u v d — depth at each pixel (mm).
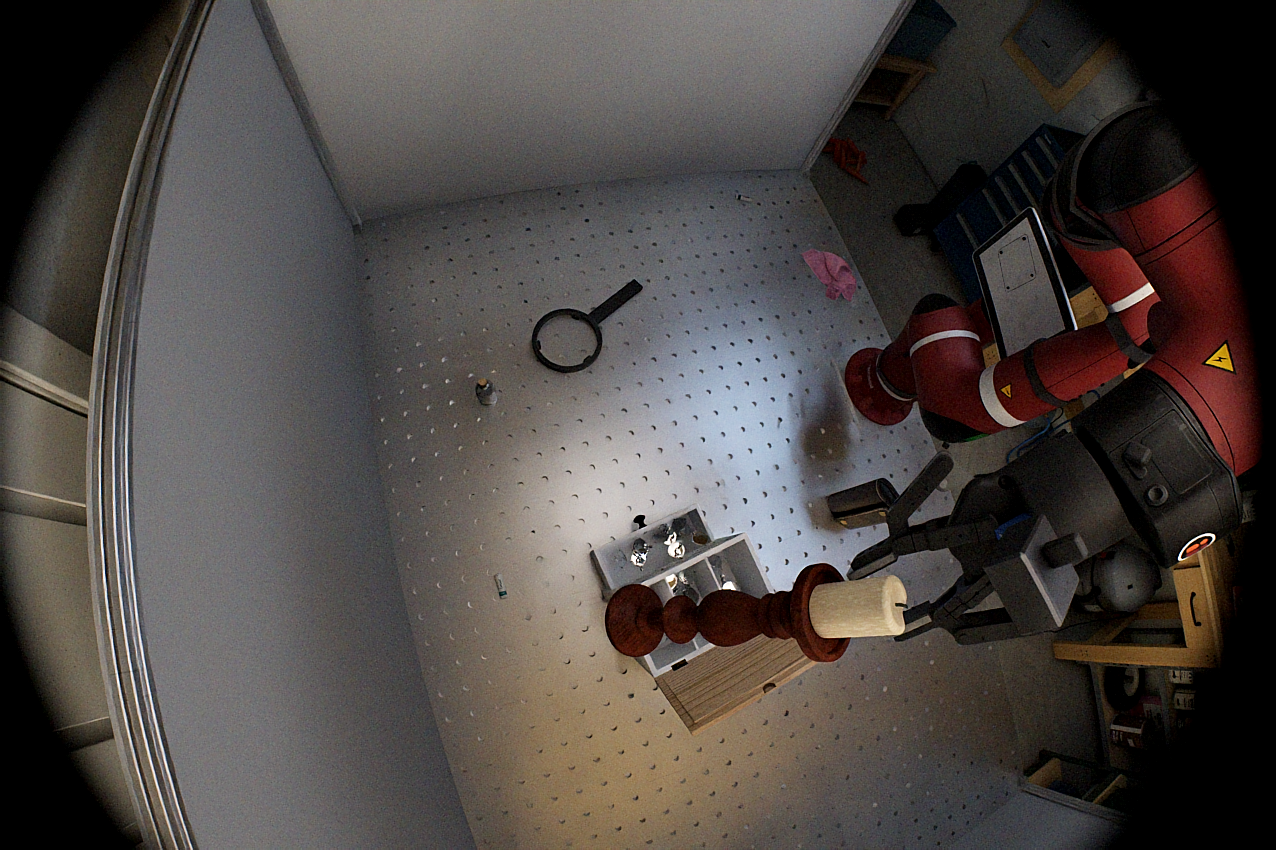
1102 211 204
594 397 1051
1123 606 1681
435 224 1111
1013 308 720
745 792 869
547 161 1099
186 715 256
